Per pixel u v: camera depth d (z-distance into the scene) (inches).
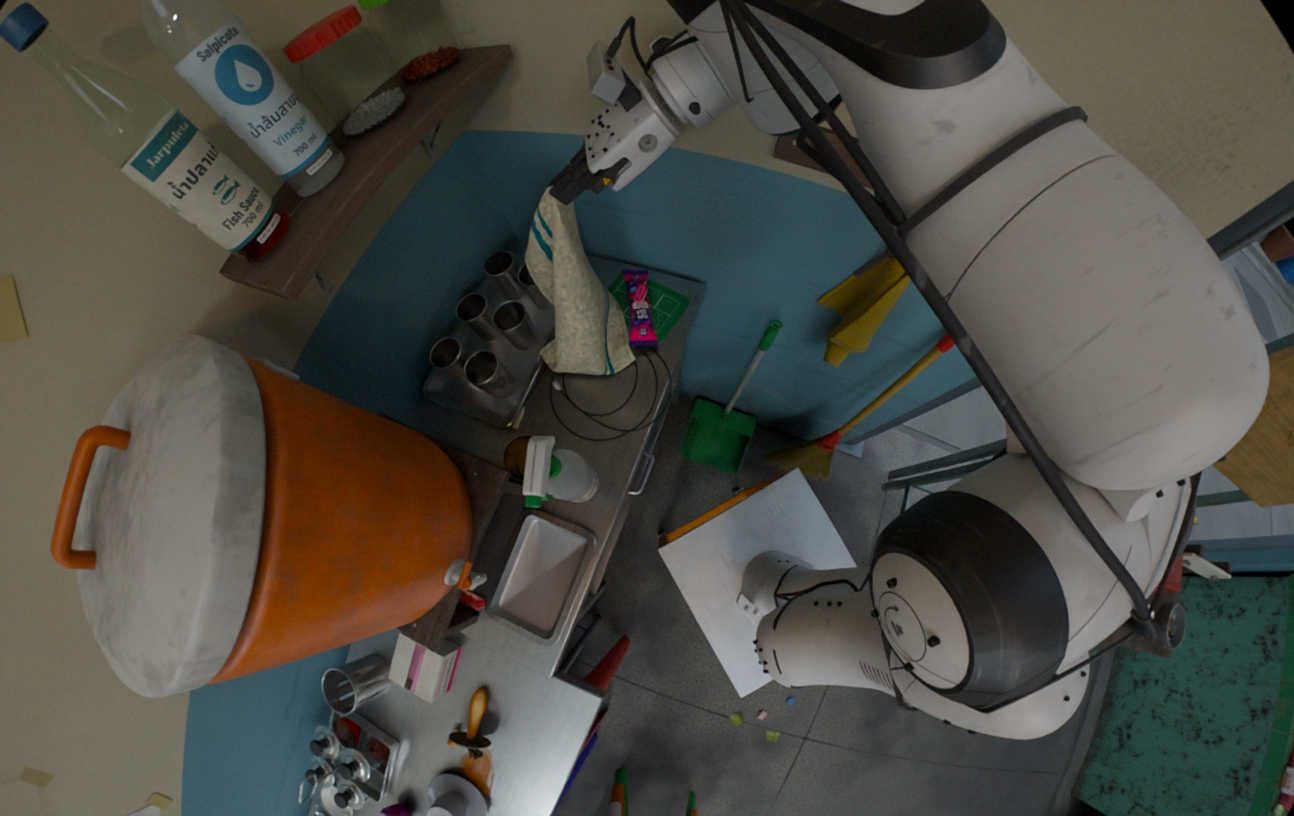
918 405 33.64
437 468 17.45
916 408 37.50
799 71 4.76
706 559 28.98
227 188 7.78
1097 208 2.39
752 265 26.29
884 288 20.00
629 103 11.75
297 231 10.90
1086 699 36.94
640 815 42.56
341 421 11.90
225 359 7.62
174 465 5.72
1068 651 3.16
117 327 7.62
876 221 3.81
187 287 10.10
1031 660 3.17
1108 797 24.07
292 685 20.75
